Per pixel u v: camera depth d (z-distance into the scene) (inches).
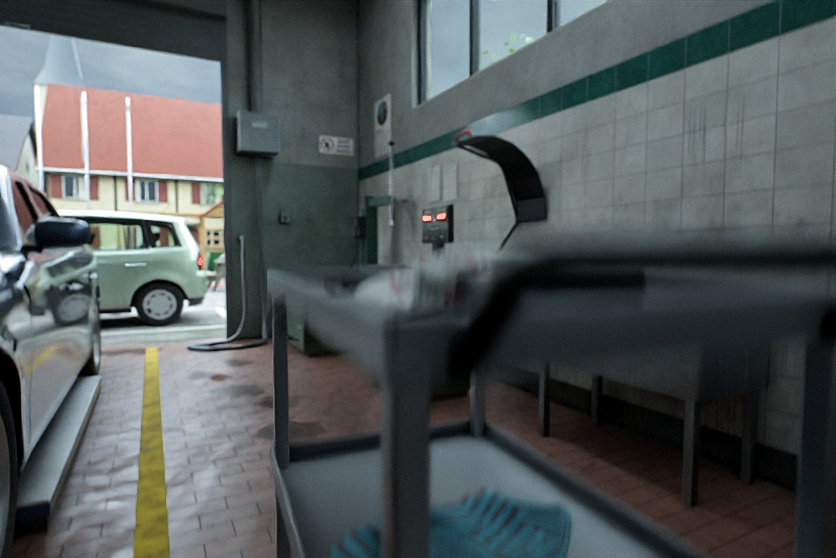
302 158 224.77
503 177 140.36
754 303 15.48
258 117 205.20
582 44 114.10
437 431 42.06
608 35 107.62
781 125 78.39
